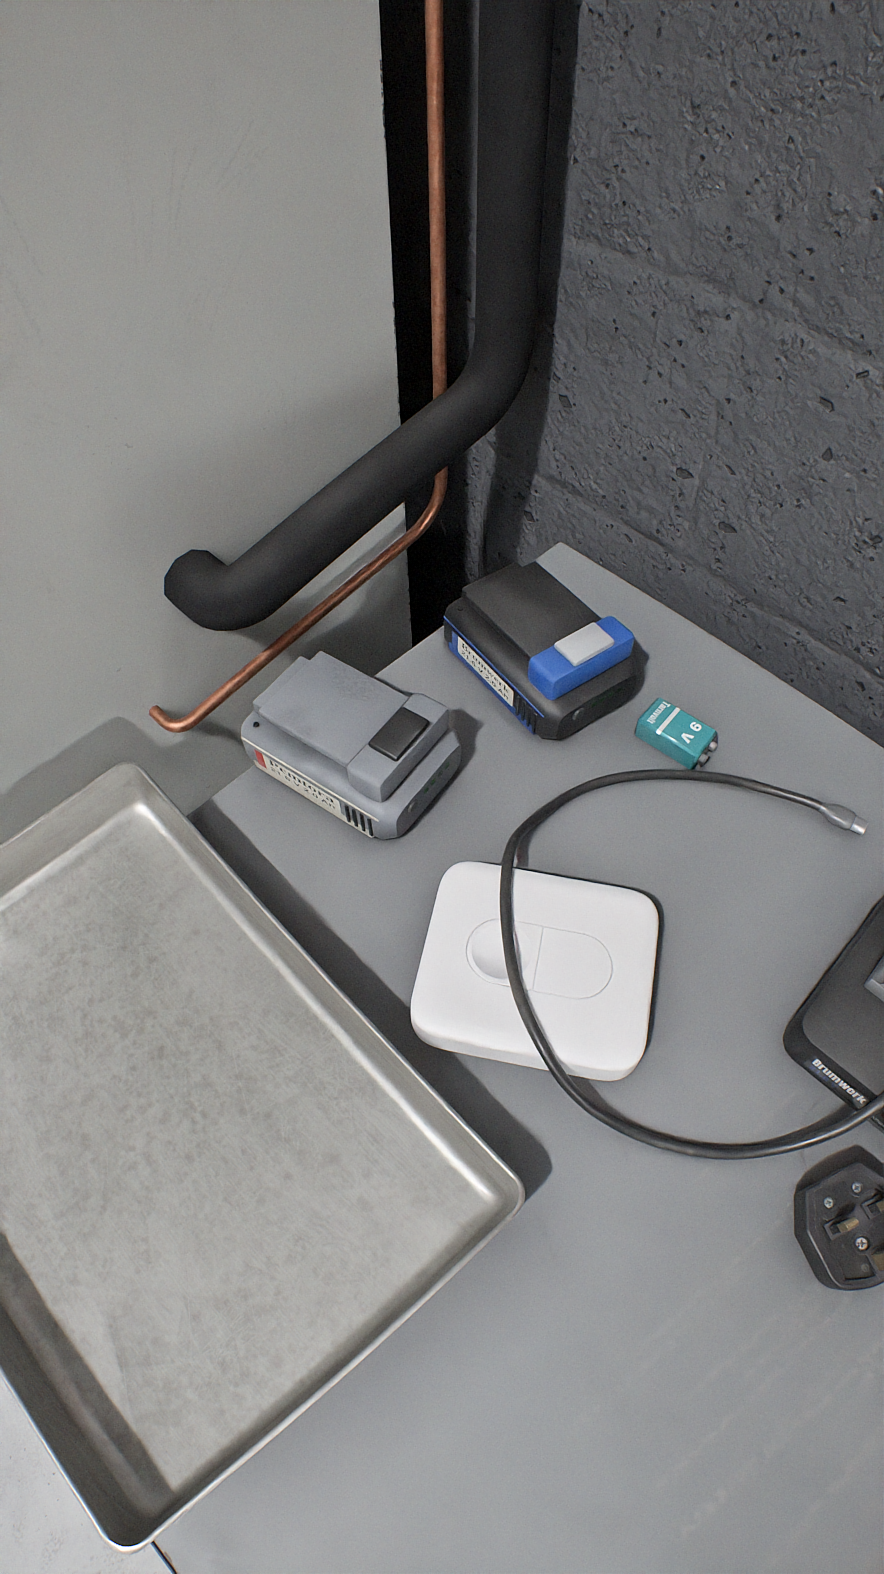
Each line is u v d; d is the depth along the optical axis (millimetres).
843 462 485
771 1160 396
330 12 374
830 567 540
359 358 549
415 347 700
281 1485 322
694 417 546
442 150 442
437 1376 348
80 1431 325
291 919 478
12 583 465
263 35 360
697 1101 415
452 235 590
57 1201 389
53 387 410
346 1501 319
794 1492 313
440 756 497
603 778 518
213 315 451
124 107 341
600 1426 333
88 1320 358
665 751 530
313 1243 379
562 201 506
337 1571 303
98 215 367
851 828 493
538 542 749
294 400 533
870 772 523
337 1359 348
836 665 586
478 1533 310
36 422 415
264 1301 364
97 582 510
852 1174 365
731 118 395
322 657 517
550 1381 345
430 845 503
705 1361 346
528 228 488
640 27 394
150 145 361
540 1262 375
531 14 385
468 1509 316
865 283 405
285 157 415
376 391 580
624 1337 355
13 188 332
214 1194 392
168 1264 373
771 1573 296
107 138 345
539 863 494
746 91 380
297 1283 369
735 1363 345
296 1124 411
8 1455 999
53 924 474
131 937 469
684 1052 429
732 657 580
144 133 355
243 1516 315
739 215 430
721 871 488
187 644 602
